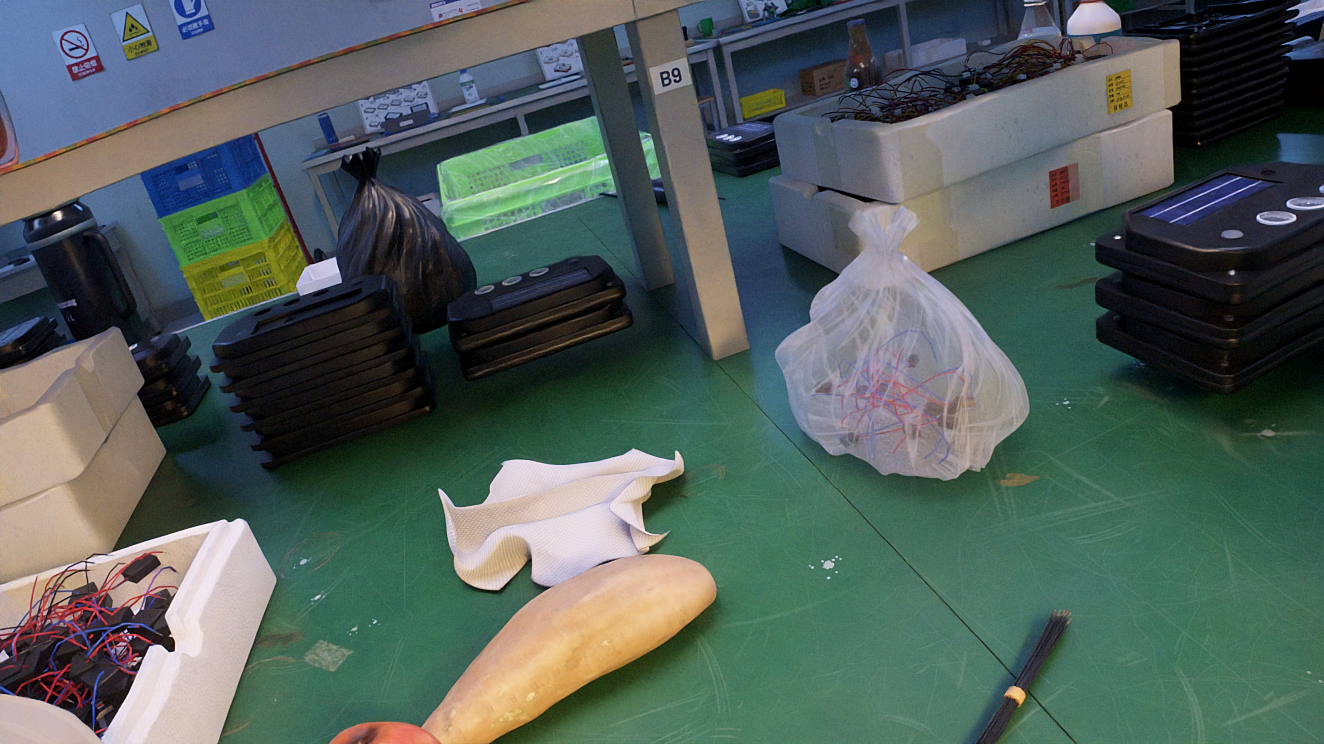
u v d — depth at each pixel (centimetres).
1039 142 81.9
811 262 96.4
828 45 540.2
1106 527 45.5
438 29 61.3
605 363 84.9
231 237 410.0
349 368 80.6
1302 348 49.0
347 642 53.9
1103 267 75.4
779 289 91.2
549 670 42.4
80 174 57.8
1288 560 39.1
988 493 51.0
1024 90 79.3
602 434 70.9
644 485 57.3
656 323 91.5
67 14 418.3
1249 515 42.6
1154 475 48.1
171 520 77.3
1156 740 32.8
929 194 81.3
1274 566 39.1
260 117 60.1
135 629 50.5
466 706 41.1
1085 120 83.0
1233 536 41.7
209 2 437.1
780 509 54.9
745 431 65.2
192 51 443.6
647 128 527.9
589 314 82.7
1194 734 32.5
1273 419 49.1
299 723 47.8
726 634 45.9
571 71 484.6
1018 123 80.4
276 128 470.8
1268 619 36.5
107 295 130.7
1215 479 46.1
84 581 58.7
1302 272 46.3
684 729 40.8
